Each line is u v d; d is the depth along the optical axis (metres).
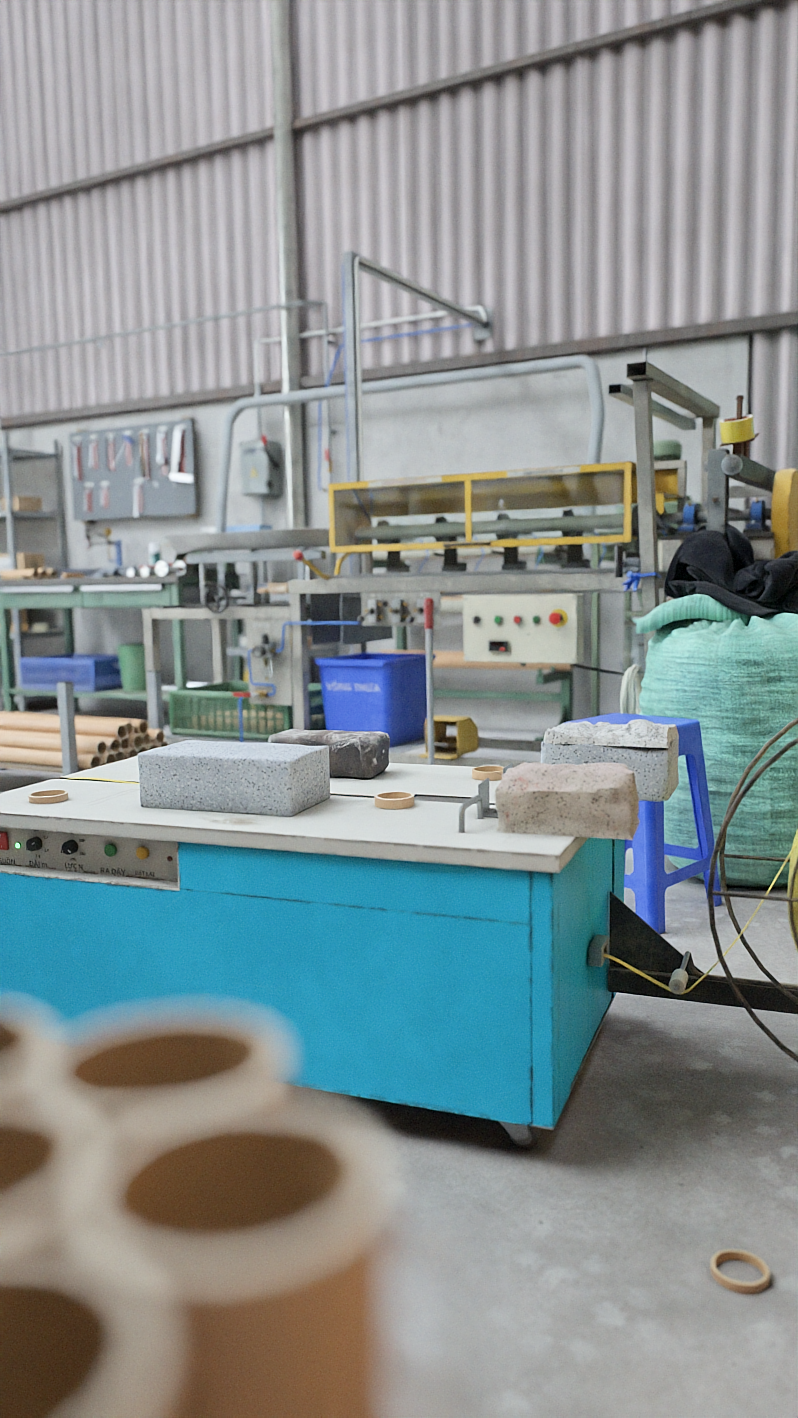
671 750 1.656
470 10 5.141
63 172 6.516
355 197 5.584
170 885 1.570
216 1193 0.243
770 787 2.545
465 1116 1.553
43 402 6.834
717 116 4.663
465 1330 1.110
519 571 3.502
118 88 6.222
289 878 1.484
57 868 1.670
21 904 1.667
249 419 6.051
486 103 5.155
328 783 1.697
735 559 2.913
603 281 4.983
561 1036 1.417
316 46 5.589
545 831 1.435
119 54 6.190
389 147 5.440
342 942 1.466
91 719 3.993
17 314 6.868
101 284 6.465
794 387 4.639
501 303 5.263
